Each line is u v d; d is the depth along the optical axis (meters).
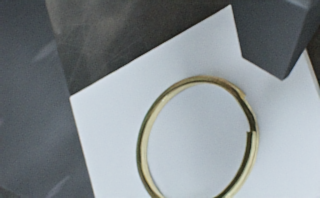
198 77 0.191
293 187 0.174
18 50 0.085
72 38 0.221
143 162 0.194
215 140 0.187
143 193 0.195
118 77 0.208
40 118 0.097
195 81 0.191
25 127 0.096
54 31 0.226
